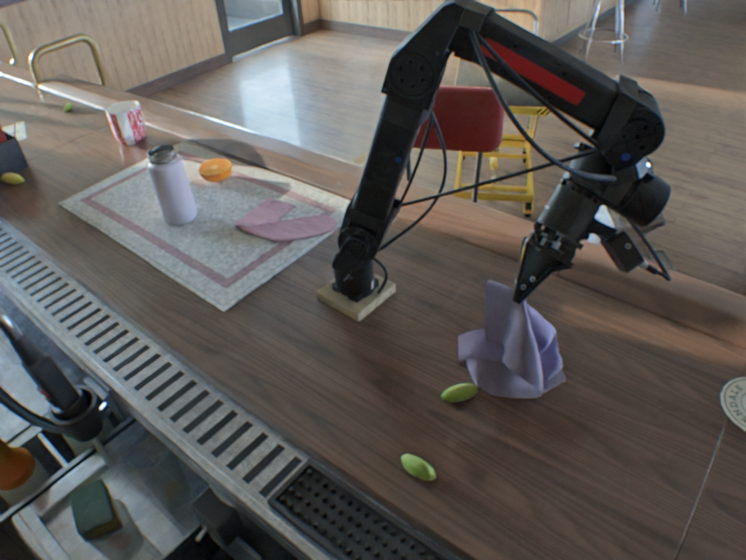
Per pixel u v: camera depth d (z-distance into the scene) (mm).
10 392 1165
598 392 708
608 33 5570
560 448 647
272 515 608
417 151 3630
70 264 1006
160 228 1074
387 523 606
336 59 5267
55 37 4033
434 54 583
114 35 4397
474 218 1003
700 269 2531
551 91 589
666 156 3414
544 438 660
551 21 4904
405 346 796
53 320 914
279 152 1262
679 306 802
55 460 1140
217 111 4414
